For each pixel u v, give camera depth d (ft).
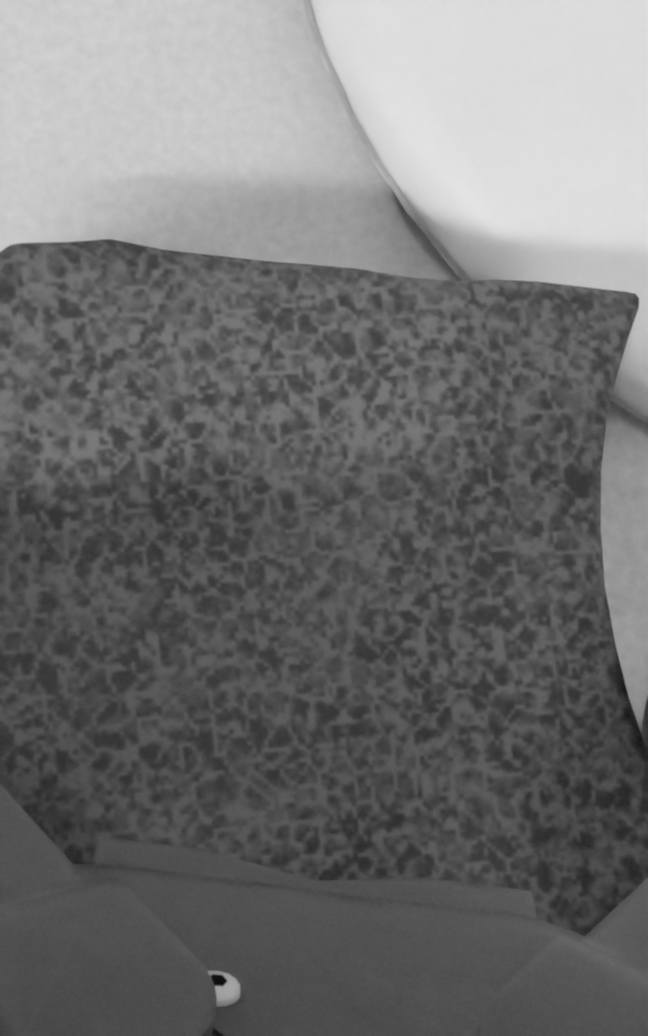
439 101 0.677
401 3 0.682
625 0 0.688
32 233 0.687
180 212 0.700
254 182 0.709
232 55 0.718
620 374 0.684
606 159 0.680
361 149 0.720
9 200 0.688
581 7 0.686
